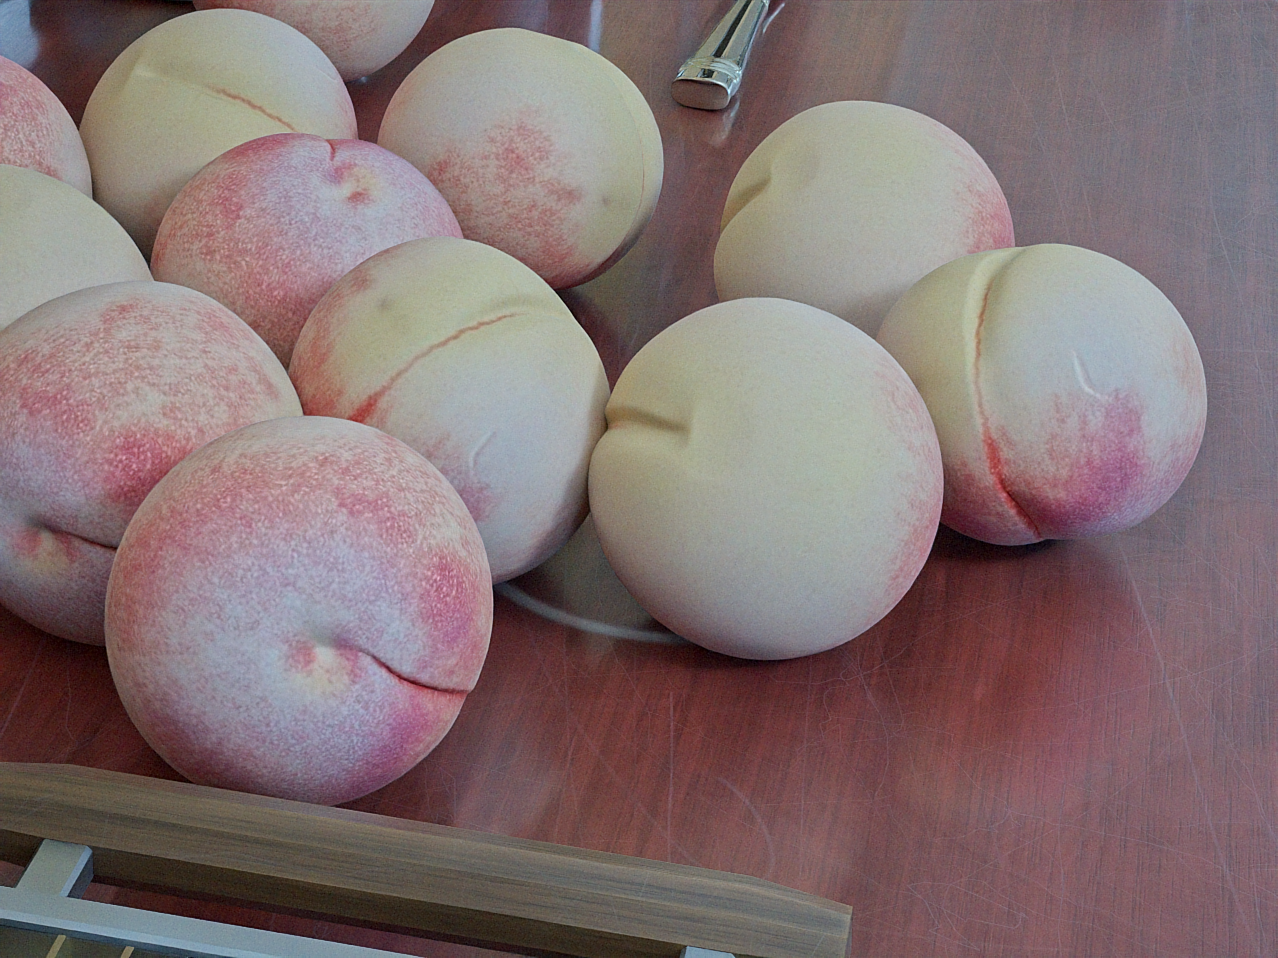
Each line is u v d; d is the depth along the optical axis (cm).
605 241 75.4
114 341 58.5
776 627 60.6
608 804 58.2
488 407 60.6
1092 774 60.4
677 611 61.1
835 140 71.4
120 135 73.6
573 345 62.4
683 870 50.8
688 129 90.5
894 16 101.3
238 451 54.6
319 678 53.4
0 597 60.2
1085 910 56.3
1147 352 64.0
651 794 58.6
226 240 67.5
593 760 59.5
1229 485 72.3
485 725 60.3
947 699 62.6
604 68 76.4
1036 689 63.2
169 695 53.6
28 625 62.4
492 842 51.0
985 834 58.2
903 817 58.6
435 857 50.6
